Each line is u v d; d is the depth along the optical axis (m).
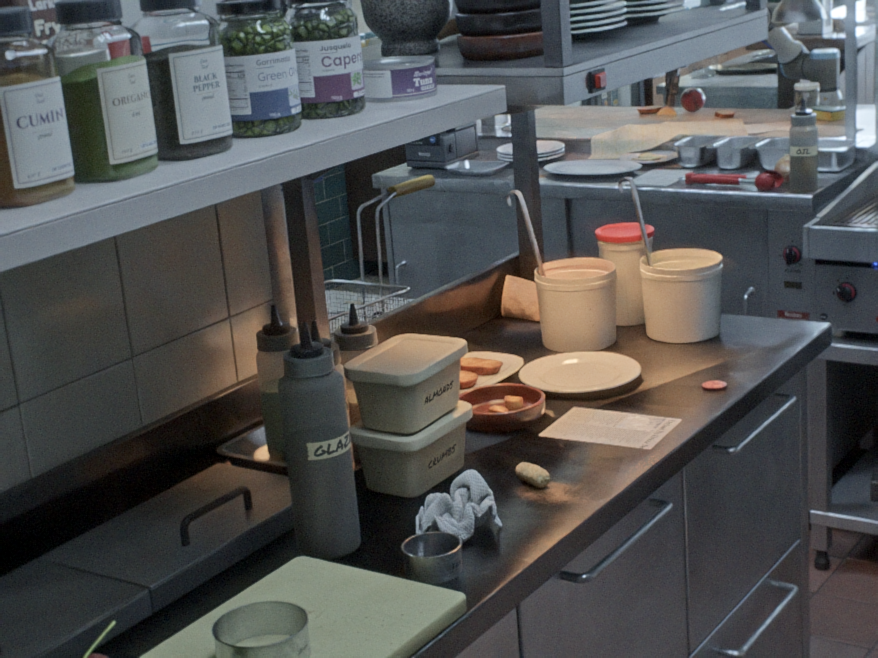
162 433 2.106
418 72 1.877
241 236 2.235
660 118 4.641
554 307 2.567
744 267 3.843
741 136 4.111
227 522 1.909
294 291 2.314
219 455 2.211
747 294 3.821
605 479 2.035
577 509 1.947
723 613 2.454
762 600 2.599
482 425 2.237
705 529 2.357
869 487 3.791
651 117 4.673
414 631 1.621
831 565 3.745
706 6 8.821
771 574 2.624
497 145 4.589
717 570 2.414
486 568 1.801
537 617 1.923
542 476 2.009
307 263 2.282
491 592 1.739
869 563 3.743
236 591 1.795
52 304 1.942
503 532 1.896
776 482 2.601
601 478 2.040
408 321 2.587
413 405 1.983
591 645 2.060
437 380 2.023
